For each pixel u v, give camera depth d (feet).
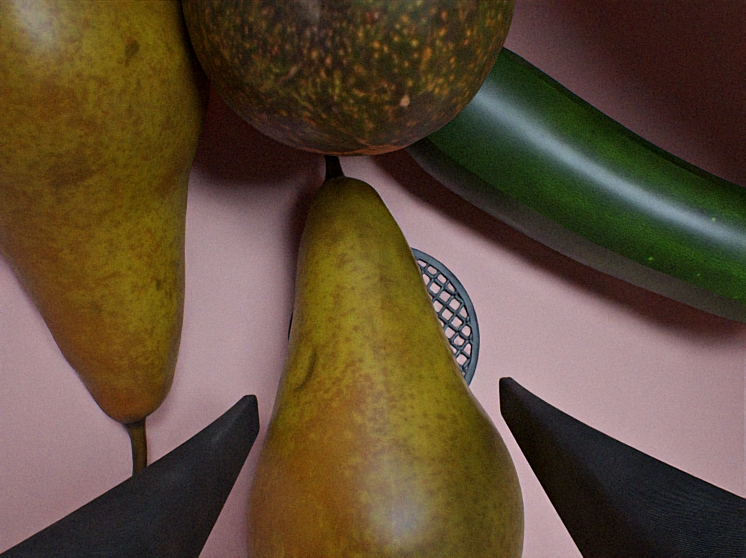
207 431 0.450
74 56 0.403
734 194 0.633
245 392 0.686
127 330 0.548
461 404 0.532
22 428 0.622
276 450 0.525
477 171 0.625
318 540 0.467
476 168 0.624
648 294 0.772
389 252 0.579
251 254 0.699
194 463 0.386
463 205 0.748
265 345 0.694
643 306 0.771
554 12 0.737
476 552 0.472
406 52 0.388
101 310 0.530
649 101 0.754
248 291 0.695
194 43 0.457
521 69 0.616
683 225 0.622
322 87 0.405
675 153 0.760
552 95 0.620
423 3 0.374
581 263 0.769
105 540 0.283
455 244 0.742
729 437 0.740
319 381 0.524
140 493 0.337
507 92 0.603
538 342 0.751
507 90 0.603
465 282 0.741
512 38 0.747
